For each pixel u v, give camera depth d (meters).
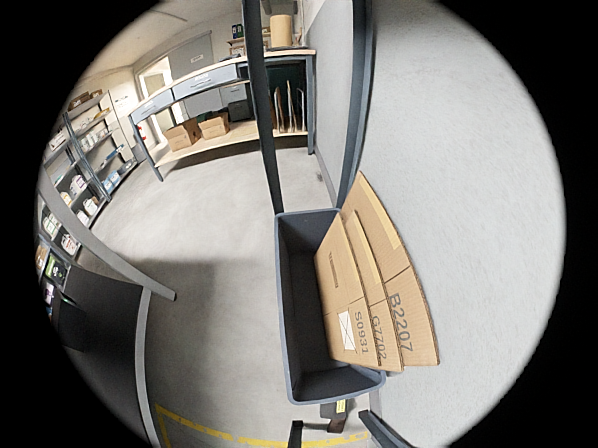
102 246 0.233
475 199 0.113
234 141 1.141
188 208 0.978
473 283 0.113
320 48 0.528
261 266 0.707
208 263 0.716
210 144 1.175
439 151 0.159
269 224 0.855
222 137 1.254
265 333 0.523
